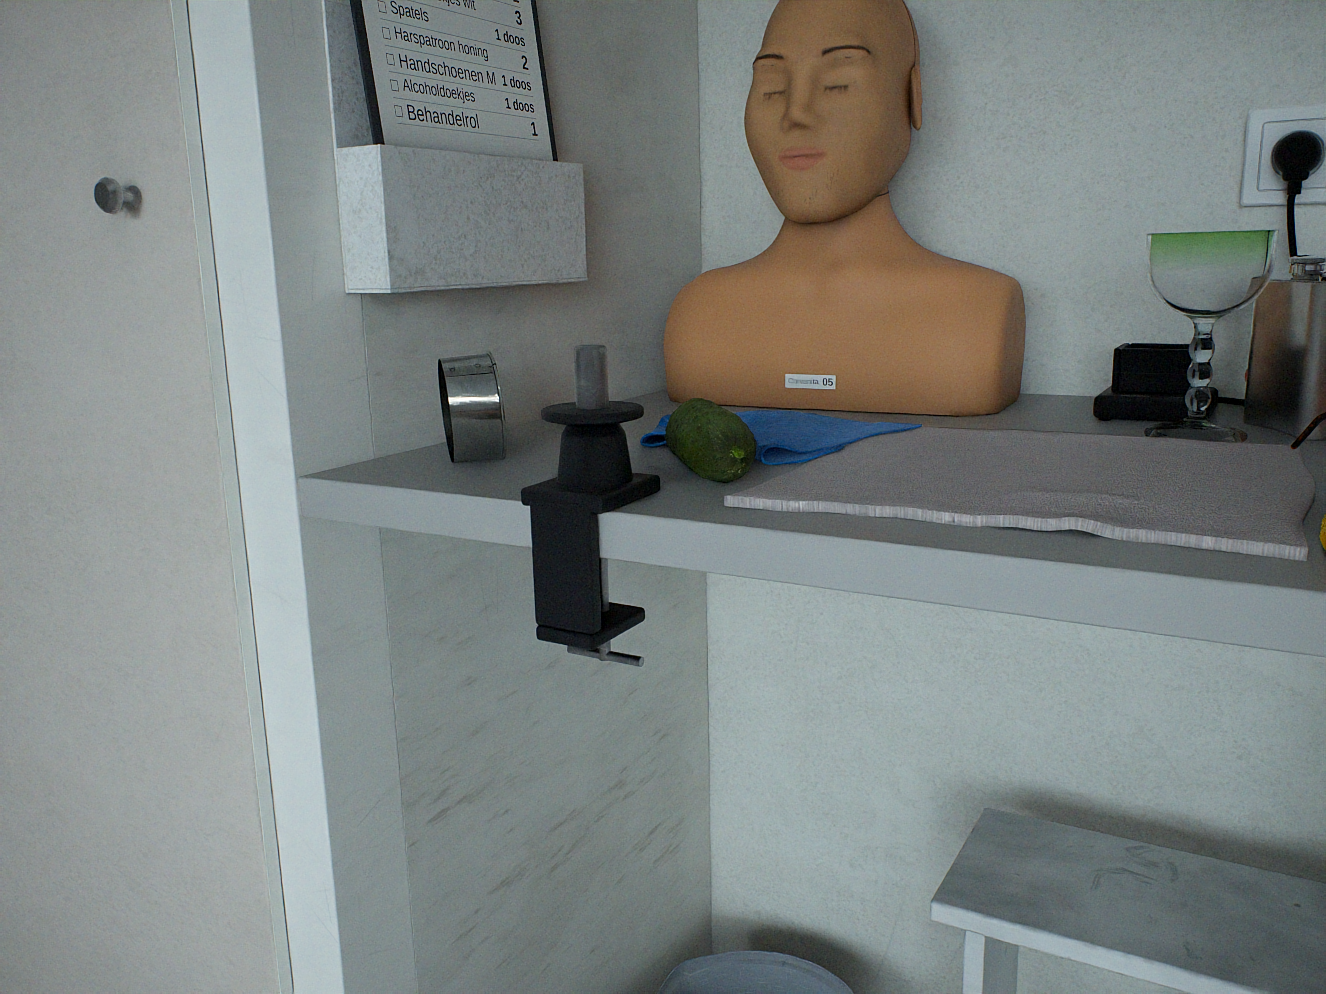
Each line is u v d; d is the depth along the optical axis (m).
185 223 0.775
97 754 0.970
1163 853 1.014
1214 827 1.126
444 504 0.726
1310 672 1.053
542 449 0.878
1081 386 1.107
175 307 0.798
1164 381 0.938
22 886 1.087
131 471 0.863
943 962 1.314
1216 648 1.091
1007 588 0.547
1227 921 0.910
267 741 0.868
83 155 0.817
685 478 0.751
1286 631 0.487
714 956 1.303
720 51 1.231
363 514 0.767
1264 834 1.103
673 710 1.329
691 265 1.271
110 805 0.975
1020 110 1.085
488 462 0.829
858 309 1.018
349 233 0.805
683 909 1.400
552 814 1.121
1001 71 1.087
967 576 0.556
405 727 0.919
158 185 0.781
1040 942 0.905
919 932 1.322
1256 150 0.984
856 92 0.954
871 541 0.580
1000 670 1.208
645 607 1.249
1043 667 1.183
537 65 0.962
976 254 1.133
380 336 0.855
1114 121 1.045
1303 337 0.830
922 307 0.998
